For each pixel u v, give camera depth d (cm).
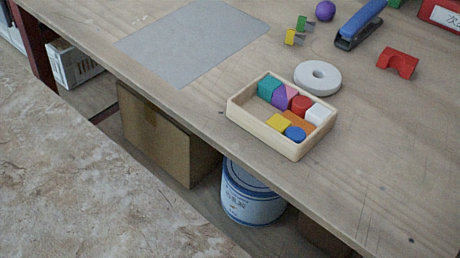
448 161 64.0
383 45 83.7
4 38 177.5
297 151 61.1
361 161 63.5
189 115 69.0
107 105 152.3
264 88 69.6
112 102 153.4
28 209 64.8
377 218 56.9
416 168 62.9
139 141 135.1
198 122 68.0
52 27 86.3
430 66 79.6
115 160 71.7
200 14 89.2
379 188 60.3
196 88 73.5
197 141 115.6
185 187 129.2
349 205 58.2
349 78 76.5
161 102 71.0
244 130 67.1
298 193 59.3
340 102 72.2
